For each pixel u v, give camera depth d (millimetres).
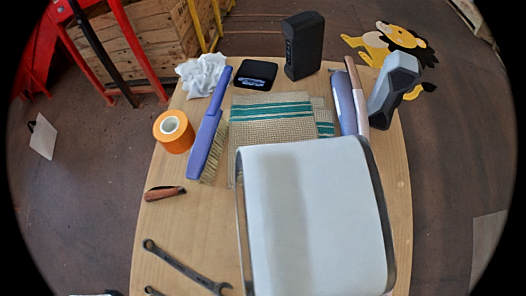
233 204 463
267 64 616
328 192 239
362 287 190
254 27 2131
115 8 915
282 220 223
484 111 1570
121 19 995
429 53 1920
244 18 2226
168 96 1780
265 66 613
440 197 1264
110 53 1363
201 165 441
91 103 1853
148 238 433
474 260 975
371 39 1989
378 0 2462
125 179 1470
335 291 191
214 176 493
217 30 1918
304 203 235
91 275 1126
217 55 624
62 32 984
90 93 1925
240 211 278
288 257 206
